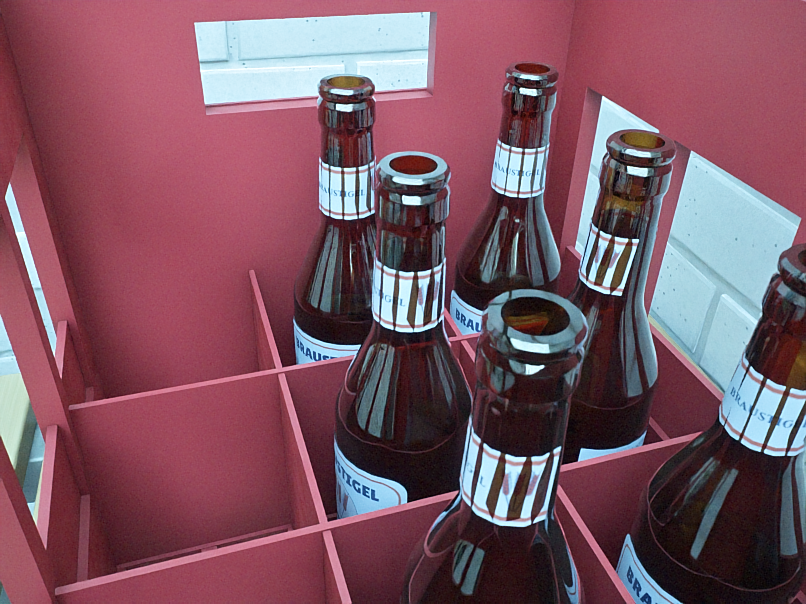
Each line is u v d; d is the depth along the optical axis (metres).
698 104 0.315
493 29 0.387
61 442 0.313
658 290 0.613
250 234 0.407
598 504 0.320
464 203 0.441
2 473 0.209
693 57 0.313
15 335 0.283
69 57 0.330
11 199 0.706
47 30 0.322
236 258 0.413
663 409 0.381
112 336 0.414
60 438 0.313
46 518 0.271
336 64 0.718
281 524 0.402
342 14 0.358
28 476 0.488
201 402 0.339
